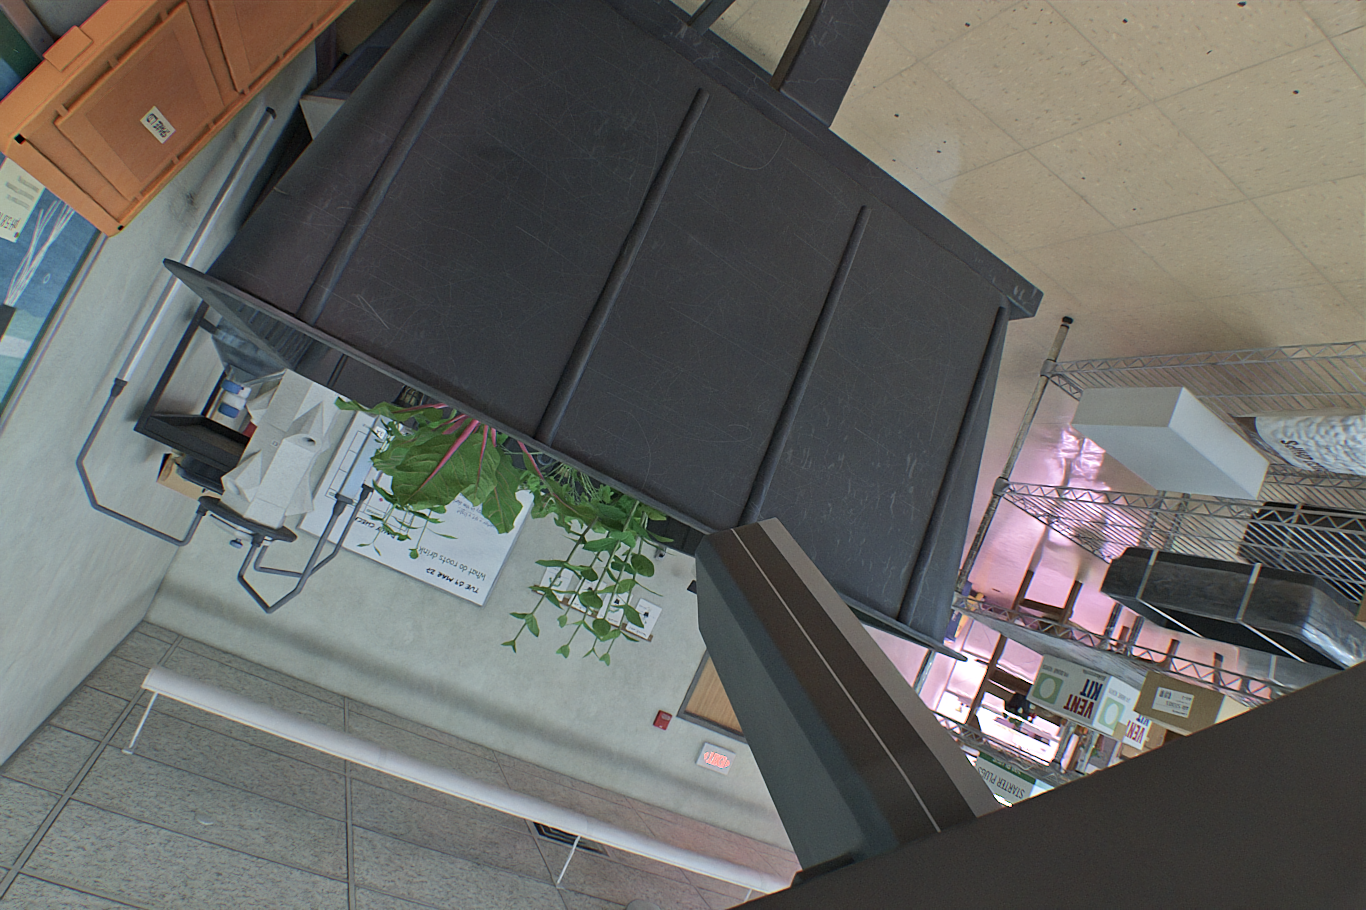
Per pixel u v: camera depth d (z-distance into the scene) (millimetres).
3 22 955
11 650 2533
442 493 881
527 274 617
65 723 3748
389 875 3870
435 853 4328
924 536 759
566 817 4585
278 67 1645
